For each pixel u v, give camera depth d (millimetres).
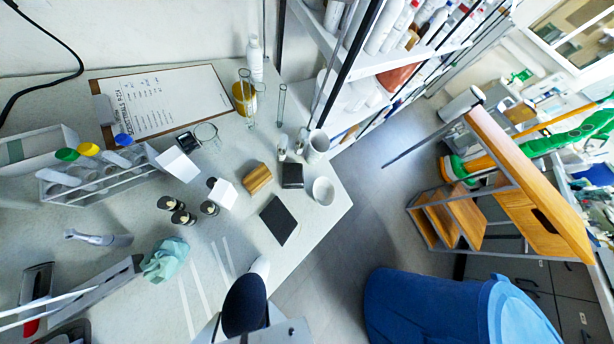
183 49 483
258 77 553
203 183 369
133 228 293
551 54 2785
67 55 356
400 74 1178
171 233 310
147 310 258
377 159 1961
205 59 542
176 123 400
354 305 1153
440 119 3272
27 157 267
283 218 393
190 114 424
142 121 373
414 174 2115
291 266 363
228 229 348
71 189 243
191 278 293
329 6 429
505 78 3348
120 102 373
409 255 1522
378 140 2141
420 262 1535
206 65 516
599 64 2538
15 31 298
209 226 338
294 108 589
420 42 828
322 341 995
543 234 934
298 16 510
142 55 434
